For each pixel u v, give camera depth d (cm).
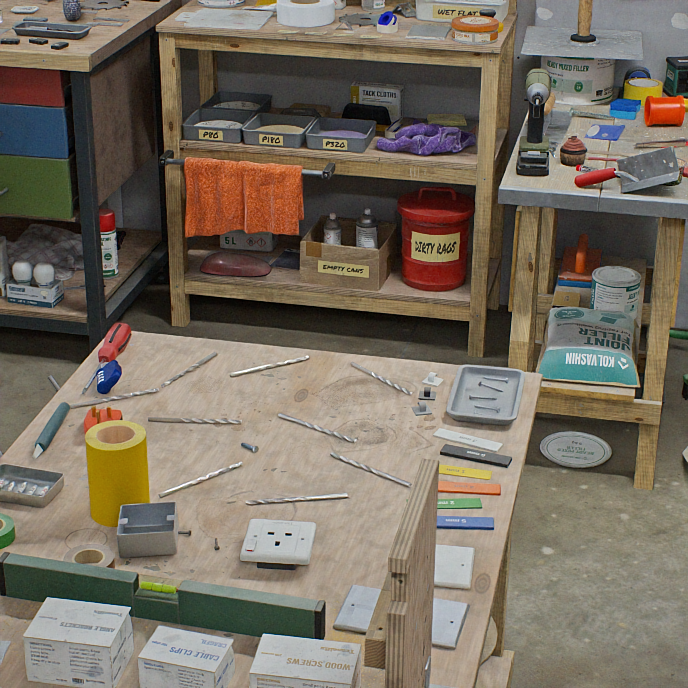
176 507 190.5
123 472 189.1
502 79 422.0
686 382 397.5
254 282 428.1
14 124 386.1
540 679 291.3
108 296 422.6
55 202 393.1
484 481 203.7
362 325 441.4
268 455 209.7
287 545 183.9
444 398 225.9
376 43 389.2
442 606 176.0
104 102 403.8
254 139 410.3
